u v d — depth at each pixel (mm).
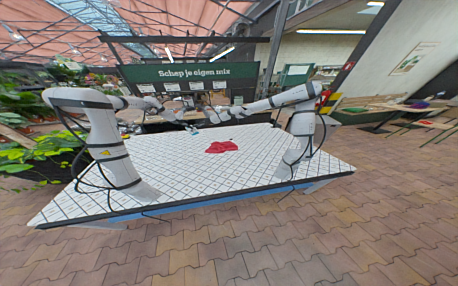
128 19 7513
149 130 1816
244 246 933
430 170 1557
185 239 987
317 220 1078
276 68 5019
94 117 322
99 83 8635
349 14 3286
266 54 4551
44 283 798
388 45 1943
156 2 4946
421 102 1927
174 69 1581
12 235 1059
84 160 1541
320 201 1236
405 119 3165
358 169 1619
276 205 1215
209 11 4662
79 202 668
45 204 1320
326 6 2153
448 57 2338
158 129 2265
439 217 1064
